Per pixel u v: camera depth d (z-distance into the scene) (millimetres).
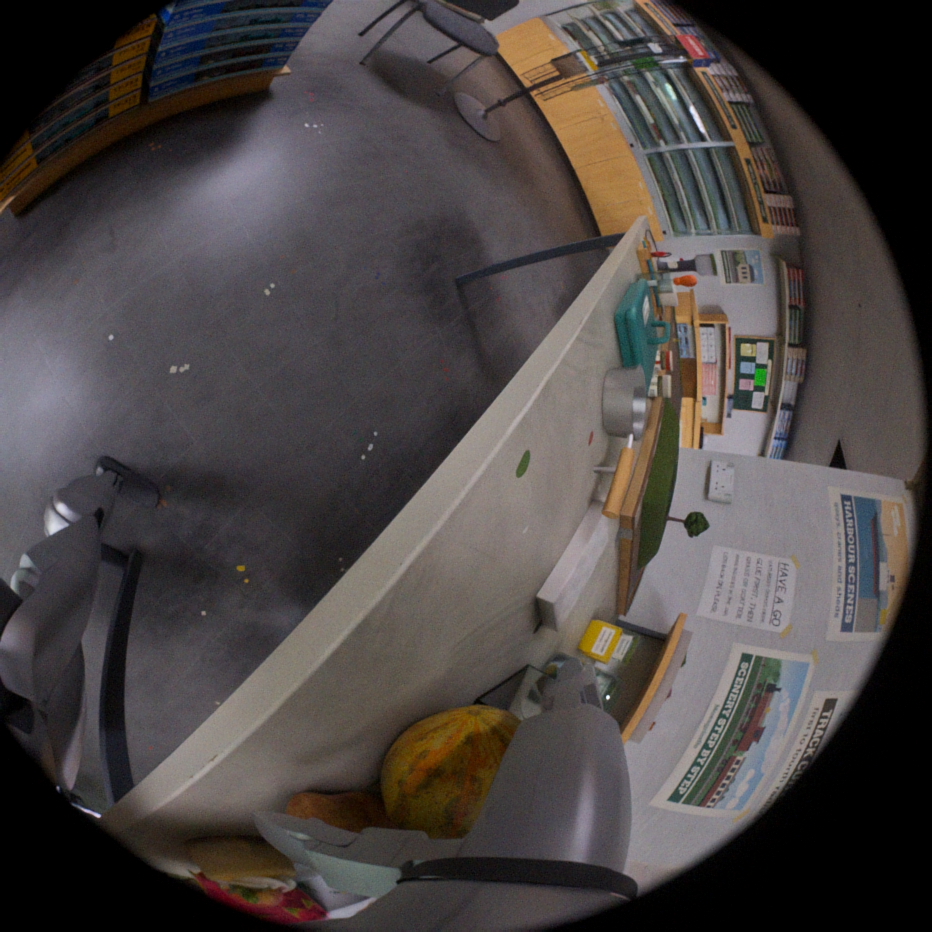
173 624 609
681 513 687
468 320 1267
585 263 2161
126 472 523
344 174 807
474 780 77
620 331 269
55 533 175
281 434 825
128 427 539
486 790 72
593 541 227
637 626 529
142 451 570
